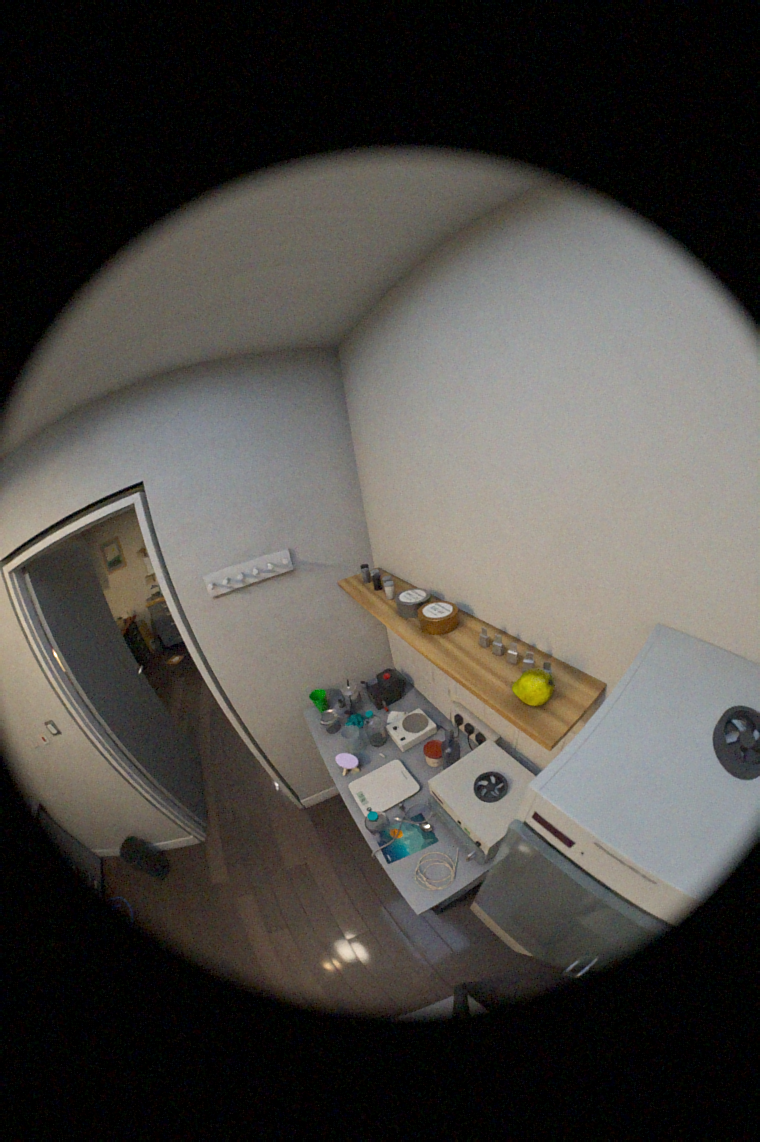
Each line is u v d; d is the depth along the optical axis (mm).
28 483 411
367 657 1461
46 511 506
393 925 785
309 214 219
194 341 553
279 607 1157
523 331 374
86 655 909
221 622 1038
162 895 642
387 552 1174
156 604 3337
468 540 731
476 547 714
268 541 1064
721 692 200
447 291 447
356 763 955
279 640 1193
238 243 238
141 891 582
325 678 1364
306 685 1319
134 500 738
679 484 274
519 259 283
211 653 1040
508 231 250
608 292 213
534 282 296
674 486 282
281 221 217
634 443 313
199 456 833
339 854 1215
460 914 810
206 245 201
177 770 1371
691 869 65
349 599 1321
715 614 265
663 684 253
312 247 330
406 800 841
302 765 1431
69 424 473
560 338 328
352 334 831
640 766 179
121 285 162
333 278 477
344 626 1345
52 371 214
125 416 618
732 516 213
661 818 124
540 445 461
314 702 1246
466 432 603
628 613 409
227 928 608
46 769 508
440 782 708
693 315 130
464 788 677
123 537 3215
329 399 1017
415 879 564
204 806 1421
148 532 799
